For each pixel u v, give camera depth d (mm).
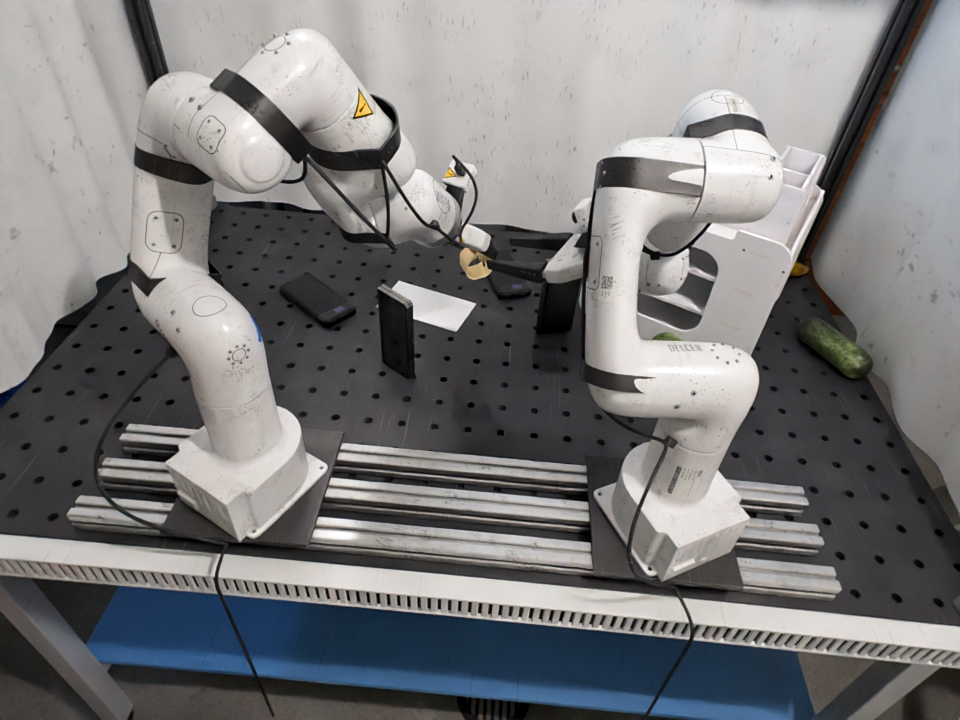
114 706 1203
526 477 846
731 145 584
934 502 894
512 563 766
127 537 775
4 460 851
